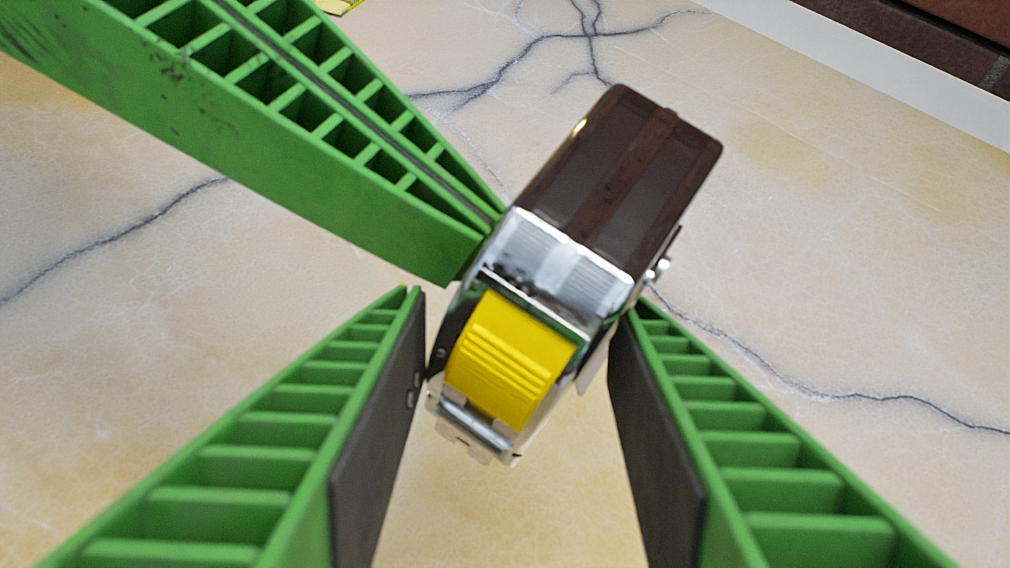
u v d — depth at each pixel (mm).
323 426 85
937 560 62
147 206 325
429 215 135
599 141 128
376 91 143
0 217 312
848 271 352
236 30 135
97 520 64
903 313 339
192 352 283
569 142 127
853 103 438
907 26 702
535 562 249
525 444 138
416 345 133
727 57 453
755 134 409
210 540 70
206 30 138
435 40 427
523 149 378
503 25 445
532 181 122
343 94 138
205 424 265
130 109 142
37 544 234
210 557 60
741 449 85
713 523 71
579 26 454
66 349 277
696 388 101
